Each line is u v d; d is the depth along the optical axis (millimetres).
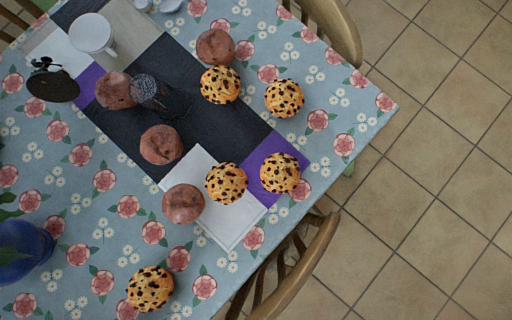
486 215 1464
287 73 759
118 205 712
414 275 1424
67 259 695
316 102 749
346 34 754
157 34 772
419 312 1401
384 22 1602
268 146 732
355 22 1601
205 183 669
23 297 683
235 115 743
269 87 691
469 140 1517
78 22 724
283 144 733
